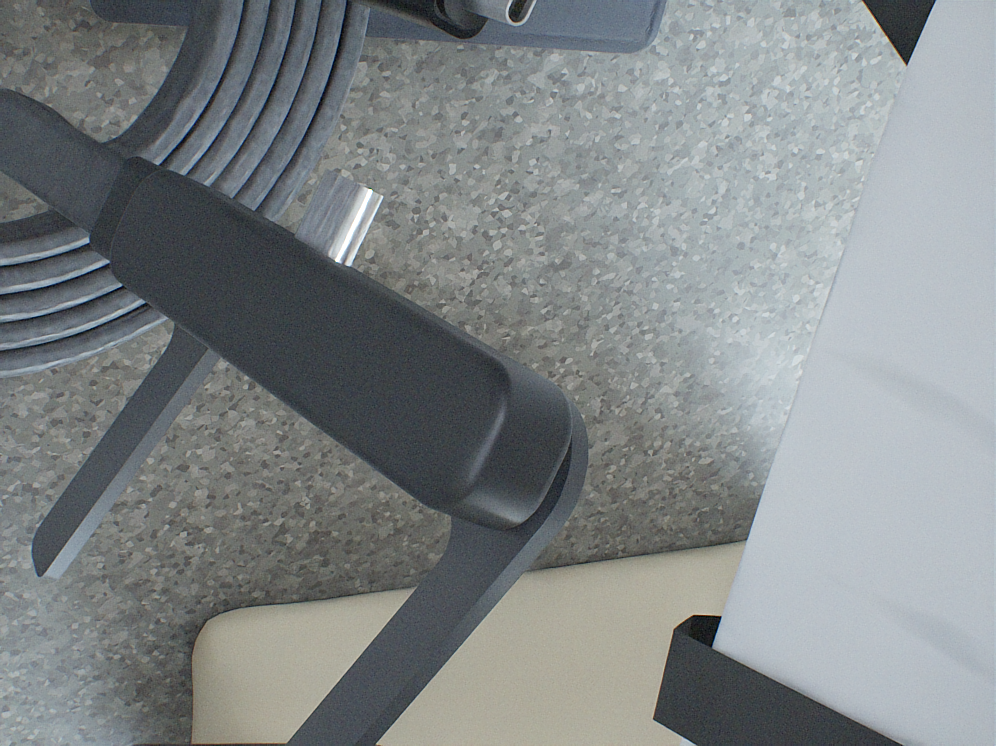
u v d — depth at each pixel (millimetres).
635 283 420
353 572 441
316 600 442
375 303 152
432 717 414
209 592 429
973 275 93
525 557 145
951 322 93
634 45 355
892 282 98
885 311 98
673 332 432
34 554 198
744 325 438
